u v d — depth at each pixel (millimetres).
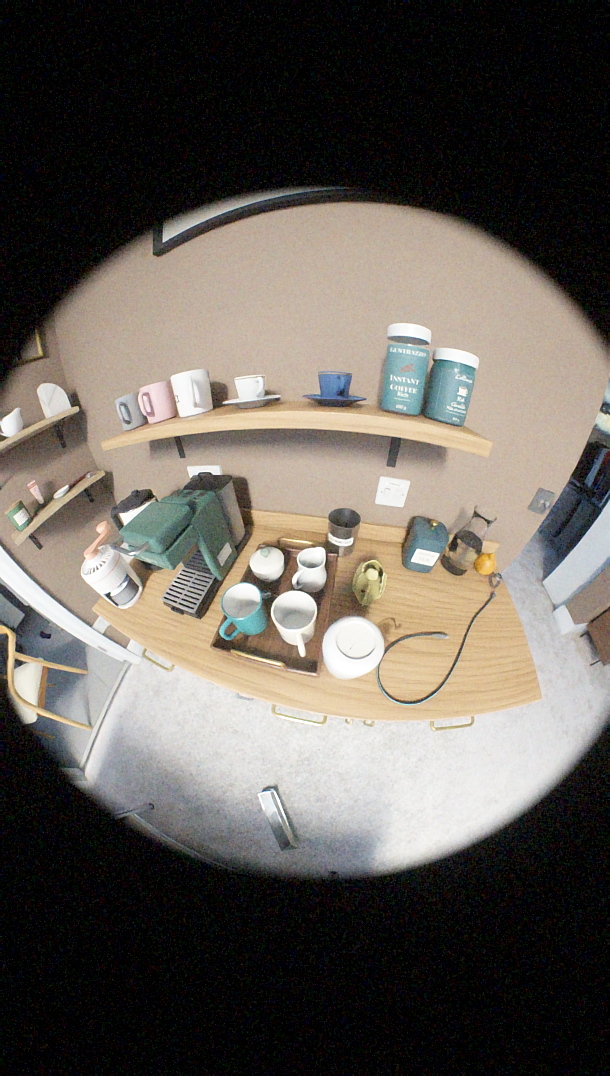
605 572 639
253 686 320
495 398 301
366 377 356
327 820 401
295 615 432
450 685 302
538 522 459
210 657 355
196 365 370
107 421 493
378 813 411
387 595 484
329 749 715
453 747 625
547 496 388
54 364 256
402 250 142
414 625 417
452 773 507
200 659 348
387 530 602
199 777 514
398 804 436
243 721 809
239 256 177
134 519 311
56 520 485
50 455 402
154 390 309
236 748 685
